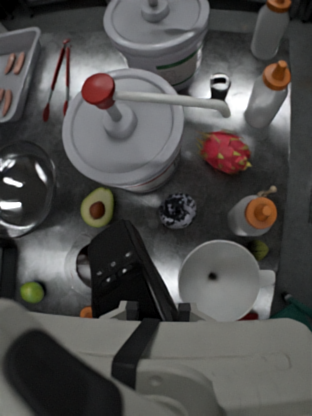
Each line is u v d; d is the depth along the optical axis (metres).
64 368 0.053
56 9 1.842
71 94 0.674
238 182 0.580
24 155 0.631
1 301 0.056
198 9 0.442
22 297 0.572
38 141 0.672
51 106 0.679
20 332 0.053
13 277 0.622
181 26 0.442
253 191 0.573
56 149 0.660
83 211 0.576
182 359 0.127
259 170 0.576
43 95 0.689
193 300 0.356
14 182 0.656
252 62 0.606
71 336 0.141
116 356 0.106
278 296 1.355
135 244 0.283
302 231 1.374
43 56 0.709
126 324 0.158
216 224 0.578
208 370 0.118
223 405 0.093
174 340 0.141
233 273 0.378
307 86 1.456
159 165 0.411
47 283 0.623
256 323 0.156
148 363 0.103
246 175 0.579
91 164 0.435
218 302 0.366
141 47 0.442
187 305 0.204
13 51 0.731
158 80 0.428
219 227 0.576
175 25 0.444
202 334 0.147
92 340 0.139
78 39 0.696
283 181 0.564
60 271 0.621
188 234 0.585
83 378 0.055
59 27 1.804
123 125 0.413
